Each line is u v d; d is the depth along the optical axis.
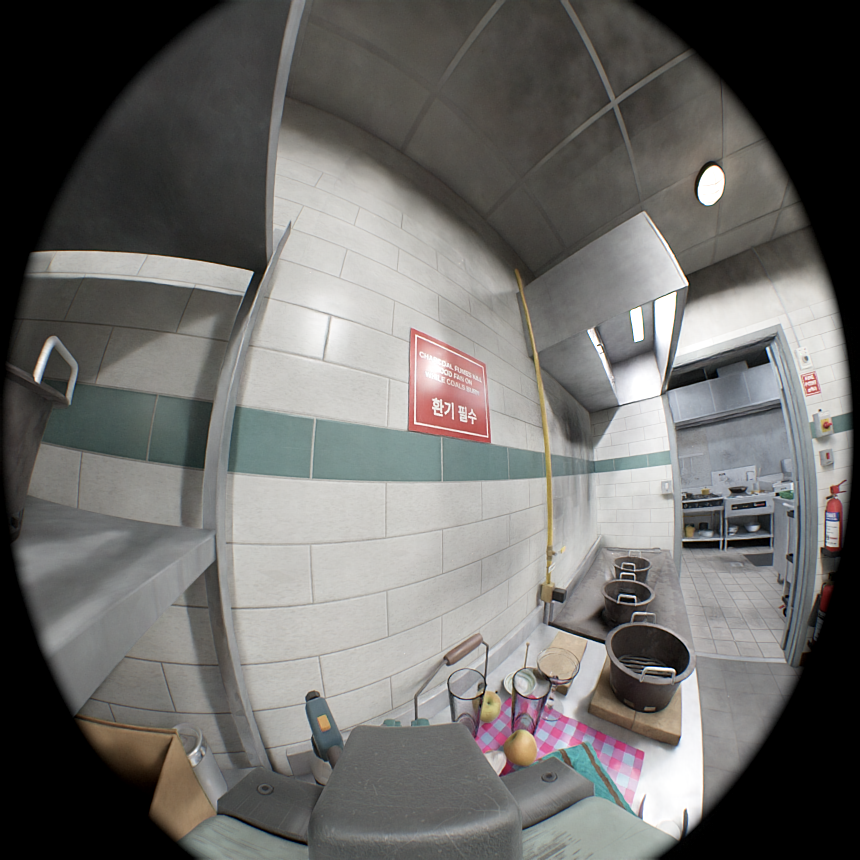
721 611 0.610
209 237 0.161
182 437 0.204
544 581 0.718
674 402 2.110
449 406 0.534
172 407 0.195
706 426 1.988
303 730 0.208
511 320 0.857
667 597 0.507
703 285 0.671
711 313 0.658
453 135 0.555
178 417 0.201
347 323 0.401
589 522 1.283
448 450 0.517
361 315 0.423
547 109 0.371
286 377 0.320
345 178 0.434
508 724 0.286
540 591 0.727
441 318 0.574
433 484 0.476
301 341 0.341
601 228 0.811
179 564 0.095
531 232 0.988
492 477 0.606
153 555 0.081
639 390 1.221
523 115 0.424
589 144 0.437
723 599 0.687
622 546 1.238
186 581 0.101
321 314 0.369
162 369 0.184
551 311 0.783
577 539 1.067
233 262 0.215
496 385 0.687
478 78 0.321
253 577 0.242
